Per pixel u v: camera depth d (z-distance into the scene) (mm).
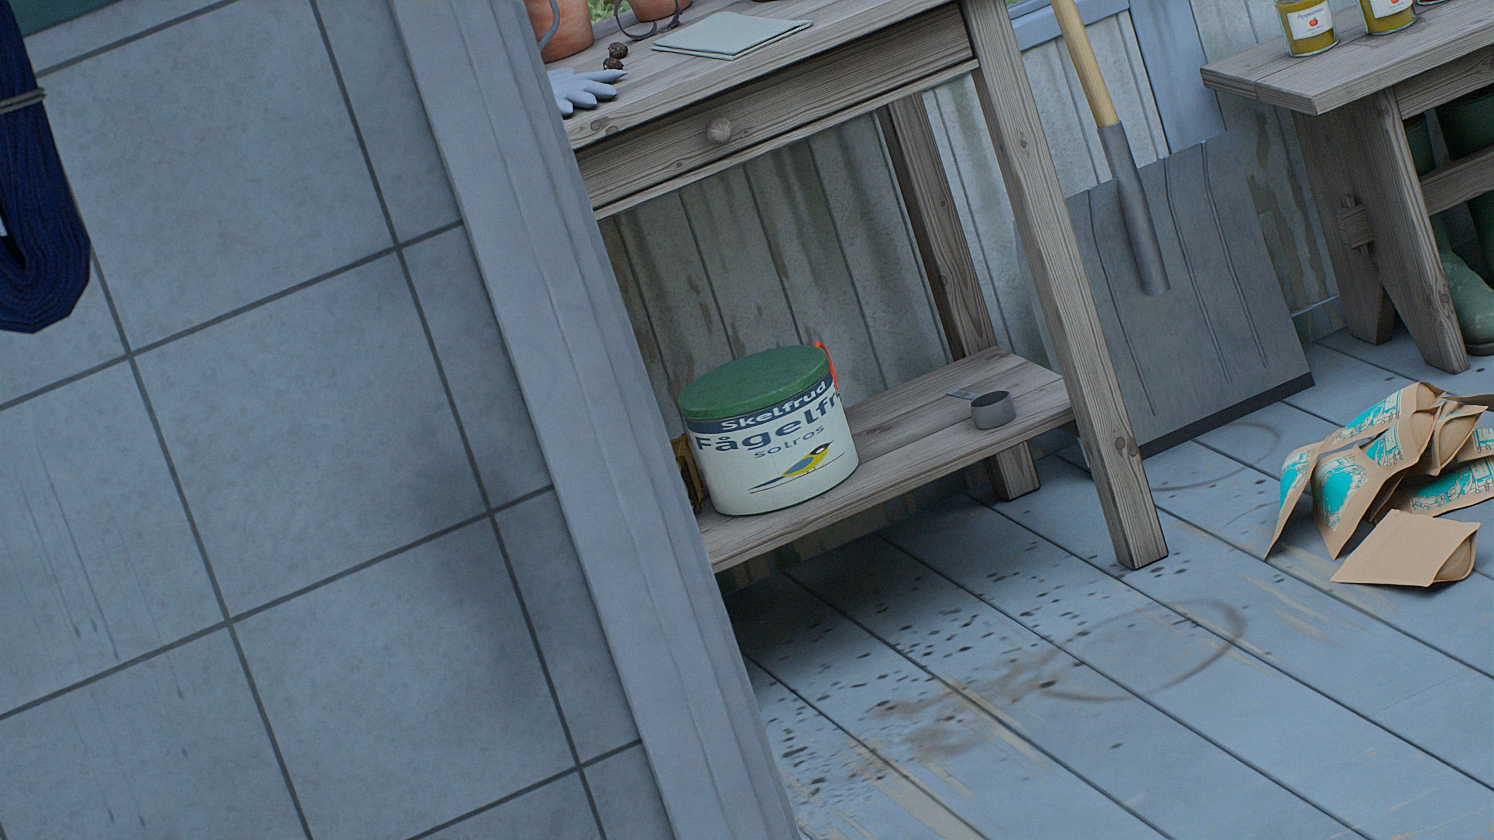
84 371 2027
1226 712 4658
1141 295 5564
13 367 2015
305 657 2092
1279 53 5580
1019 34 5576
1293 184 5761
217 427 2055
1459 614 4705
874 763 4854
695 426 5165
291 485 2073
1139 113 5664
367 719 2110
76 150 2005
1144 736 4669
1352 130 5495
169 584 2062
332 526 2084
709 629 2149
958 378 5437
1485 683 4497
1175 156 5511
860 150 5541
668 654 2144
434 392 2088
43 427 2026
